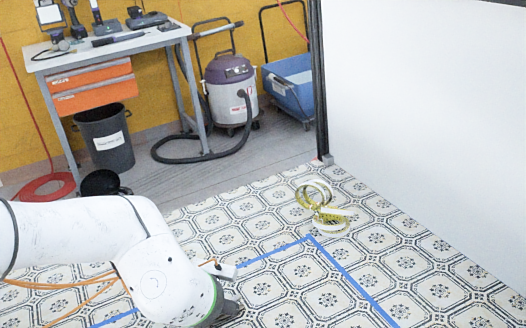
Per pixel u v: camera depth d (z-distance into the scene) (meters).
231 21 3.622
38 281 1.204
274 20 3.779
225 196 1.441
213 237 1.273
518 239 0.938
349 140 1.402
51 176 3.326
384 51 1.125
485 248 1.030
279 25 3.816
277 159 3.212
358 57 1.228
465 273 1.051
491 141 0.920
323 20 1.321
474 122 0.944
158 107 3.645
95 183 2.869
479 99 0.914
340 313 0.996
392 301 1.007
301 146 3.331
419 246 1.145
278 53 3.917
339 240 1.200
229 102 3.425
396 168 1.233
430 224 1.178
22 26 3.015
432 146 1.079
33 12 3.010
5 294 1.176
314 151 3.246
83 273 1.209
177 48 3.385
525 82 0.812
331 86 1.396
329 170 1.499
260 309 1.033
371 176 1.355
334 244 1.189
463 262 1.081
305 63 3.906
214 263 0.901
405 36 1.044
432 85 1.017
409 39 1.035
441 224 1.140
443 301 0.991
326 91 1.432
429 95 1.035
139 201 0.781
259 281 1.108
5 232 0.585
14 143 3.284
